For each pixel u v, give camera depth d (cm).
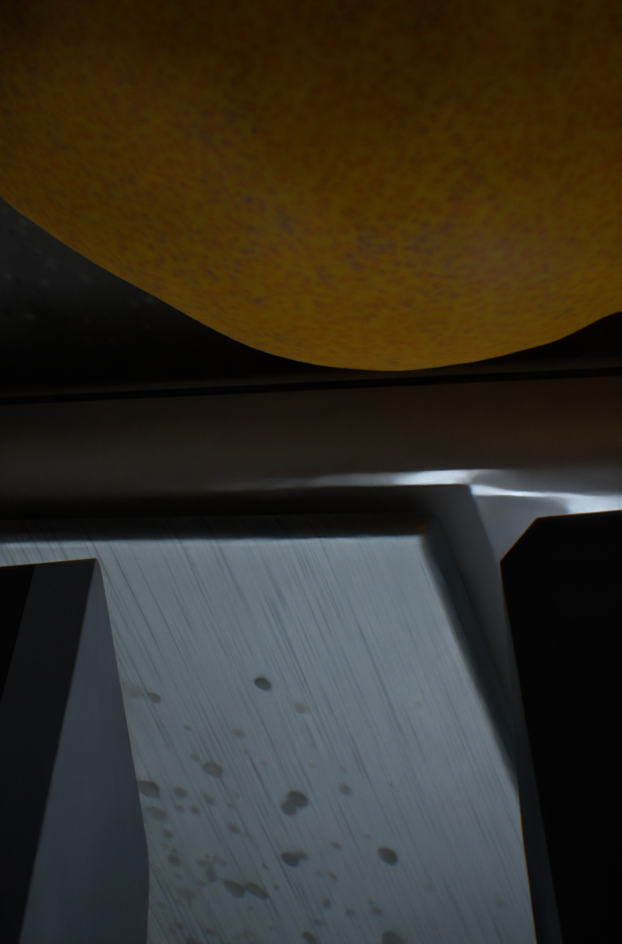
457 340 23.4
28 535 32.1
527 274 22.5
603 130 21.7
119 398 32.6
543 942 11.4
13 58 22.2
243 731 32.7
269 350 24.2
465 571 30.3
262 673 31.8
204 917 35.7
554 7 21.2
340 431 30.4
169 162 22.0
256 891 34.8
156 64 21.4
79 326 34.0
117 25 21.4
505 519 29.5
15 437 32.9
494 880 32.6
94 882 11.4
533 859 11.7
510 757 31.1
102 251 23.6
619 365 29.3
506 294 22.7
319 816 33.2
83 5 21.5
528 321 23.3
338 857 33.6
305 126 21.4
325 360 24.0
